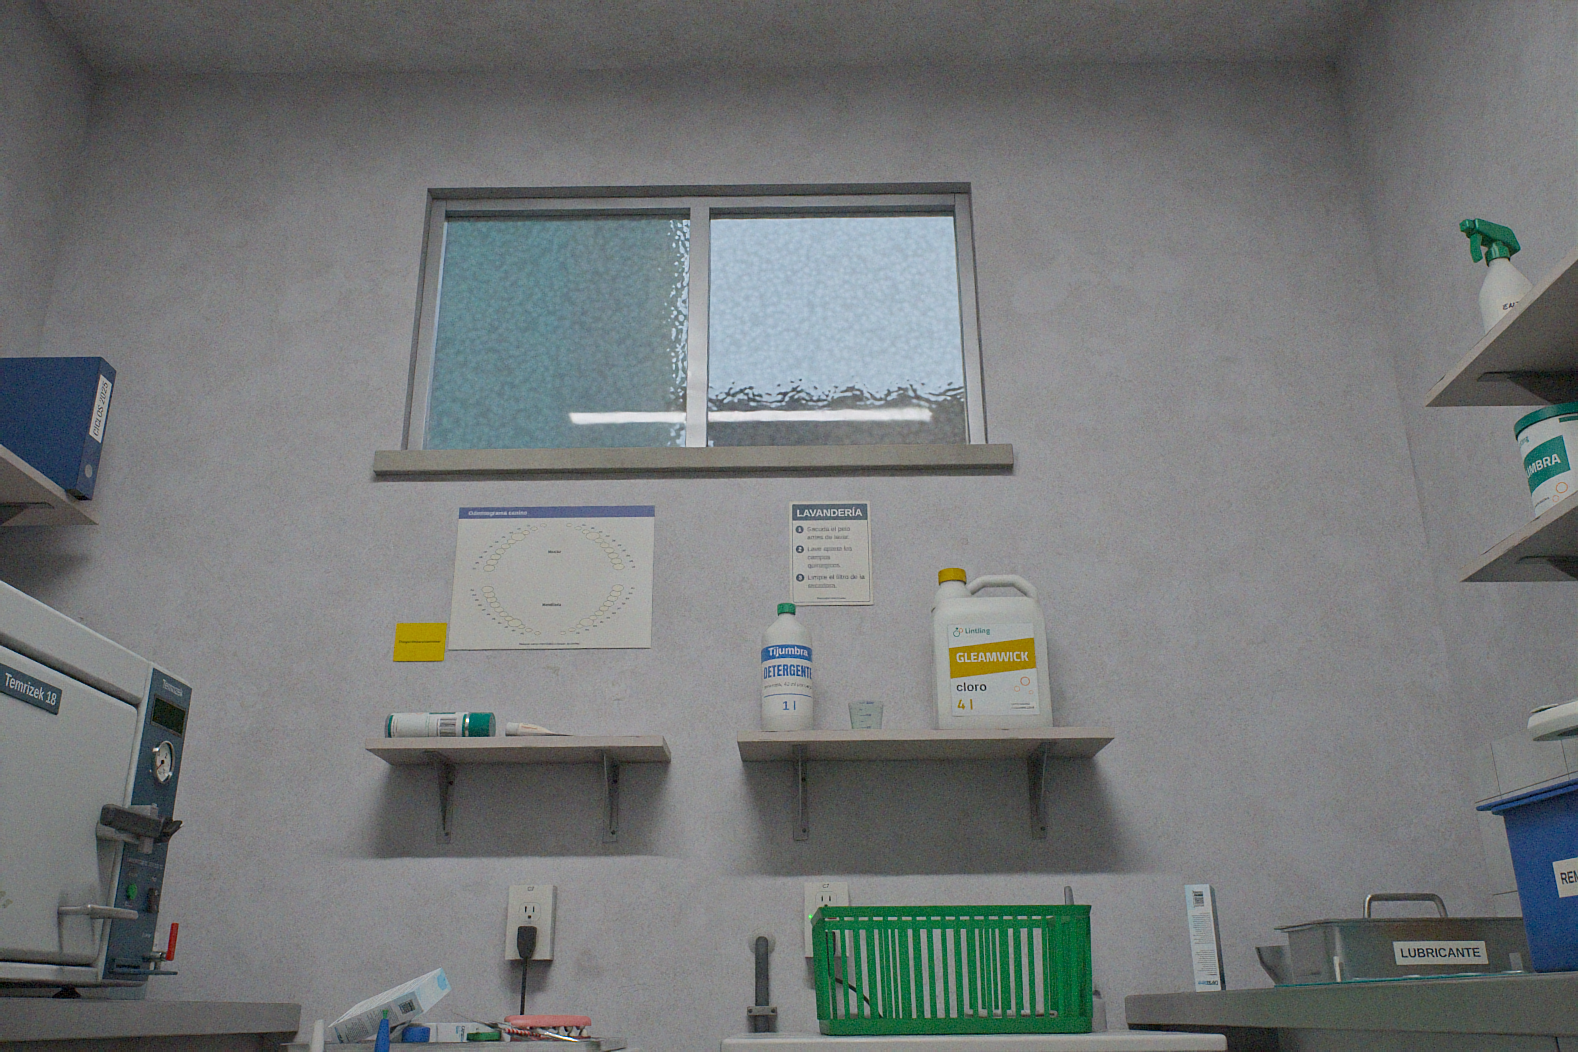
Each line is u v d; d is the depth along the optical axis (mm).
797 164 2674
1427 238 2366
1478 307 2193
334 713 2285
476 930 2158
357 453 2457
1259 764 2244
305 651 2325
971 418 2512
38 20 2549
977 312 2586
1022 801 2225
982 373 2527
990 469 2437
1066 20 2637
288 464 2450
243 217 2639
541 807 2227
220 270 2596
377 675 2308
